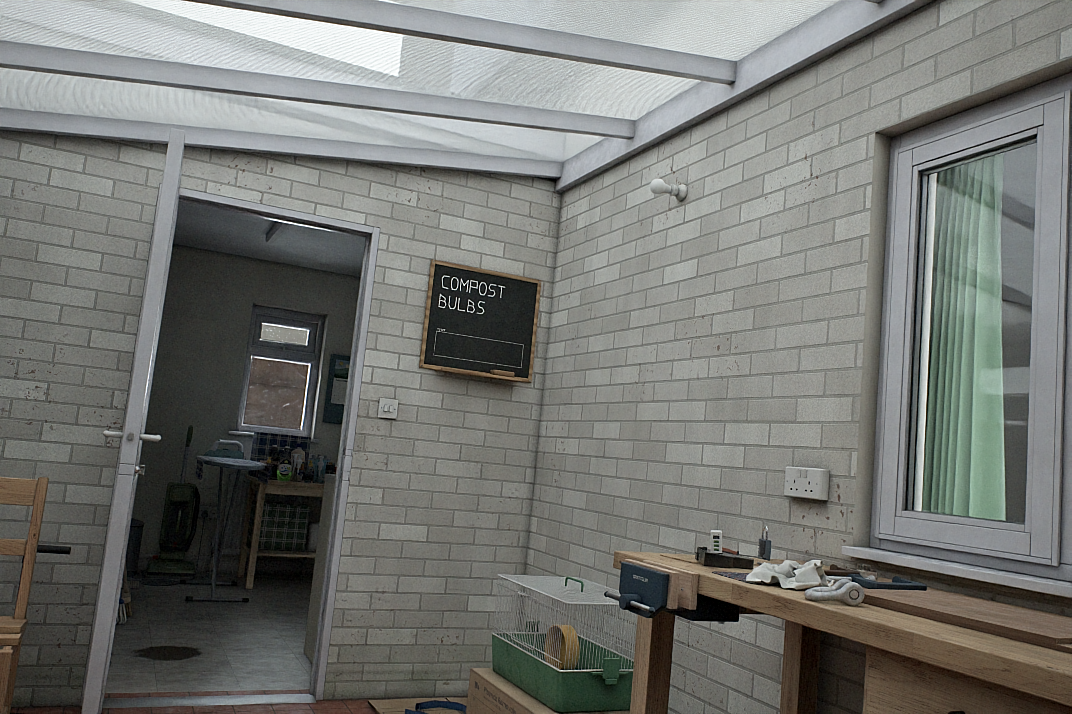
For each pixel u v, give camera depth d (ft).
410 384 12.946
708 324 10.090
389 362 12.833
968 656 4.283
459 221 13.447
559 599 9.354
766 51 9.596
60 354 11.032
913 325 7.692
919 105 7.701
